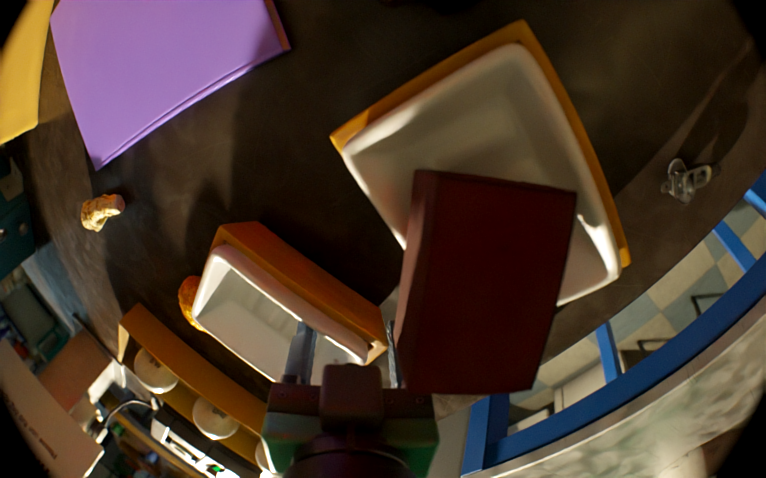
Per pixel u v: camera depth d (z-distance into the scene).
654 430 0.217
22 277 1.628
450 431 1.331
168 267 0.302
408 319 0.136
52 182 0.314
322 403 0.135
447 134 0.162
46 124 0.271
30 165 0.319
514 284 0.115
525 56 0.113
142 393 0.536
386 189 0.158
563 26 0.142
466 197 0.110
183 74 0.193
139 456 1.410
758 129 0.121
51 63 0.230
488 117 0.153
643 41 0.131
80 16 0.187
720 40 0.111
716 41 0.113
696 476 0.194
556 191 0.111
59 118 0.260
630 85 0.144
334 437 0.129
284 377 0.175
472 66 0.121
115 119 0.225
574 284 0.155
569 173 0.134
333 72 0.183
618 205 0.175
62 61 0.213
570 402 1.288
